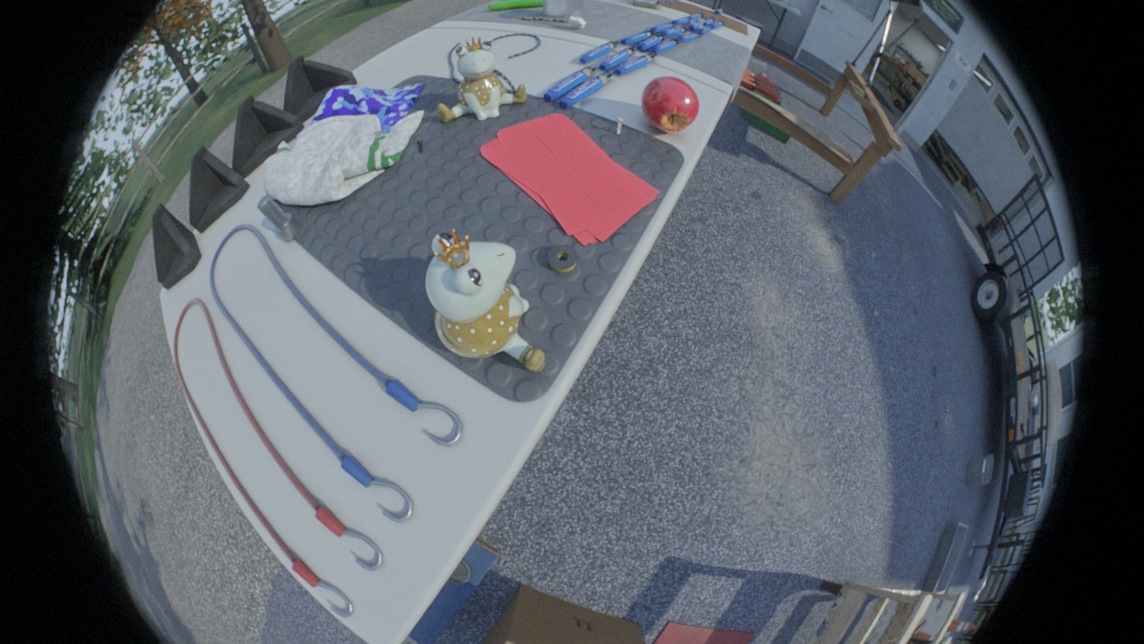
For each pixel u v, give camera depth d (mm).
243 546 639
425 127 353
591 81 378
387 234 289
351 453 218
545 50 454
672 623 688
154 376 827
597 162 323
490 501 214
